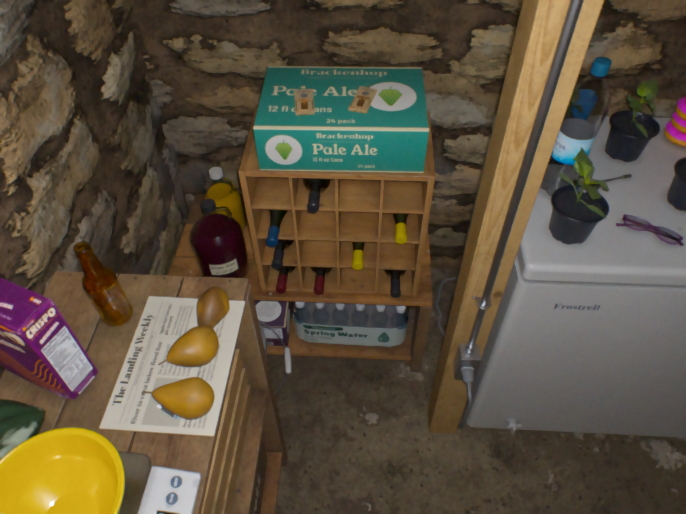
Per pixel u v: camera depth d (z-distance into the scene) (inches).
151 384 37.44
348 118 50.41
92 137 53.50
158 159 71.80
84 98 53.05
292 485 68.40
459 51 63.74
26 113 42.98
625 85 65.73
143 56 66.02
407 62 64.50
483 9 59.97
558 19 30.96
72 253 50.41
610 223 50.24
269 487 63.29
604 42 61.23
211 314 39.22
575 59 32.67
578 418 67.85
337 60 64.69
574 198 48.07
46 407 36.50
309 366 79.37
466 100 67.60
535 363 58.89
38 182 45.02
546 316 52.49
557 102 34.89
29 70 43.33
